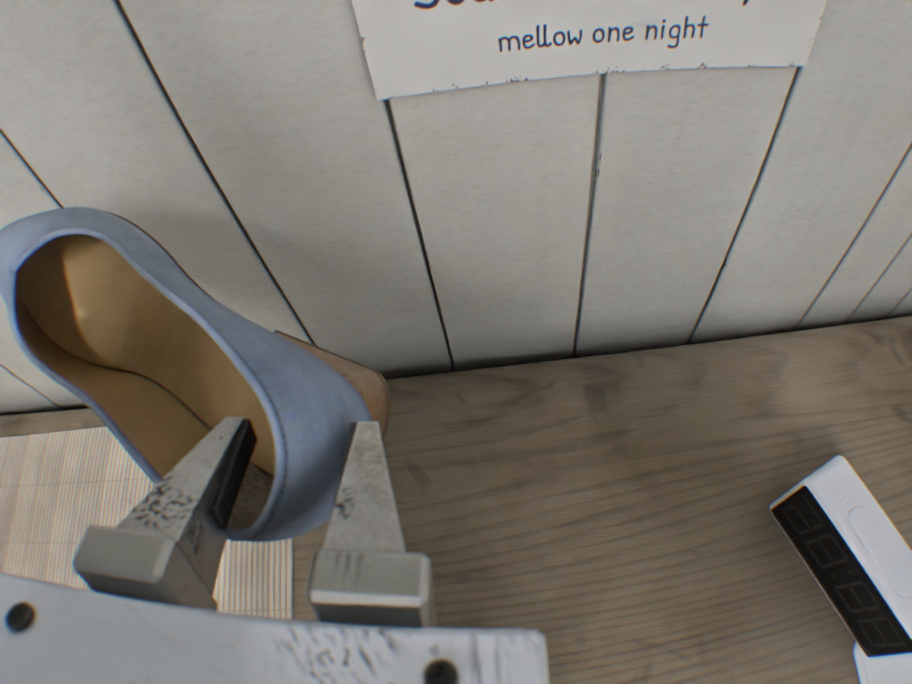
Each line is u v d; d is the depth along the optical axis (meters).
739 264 0.435
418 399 0.510
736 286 0.461
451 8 0.243
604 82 0.289
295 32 0.249
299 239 0.376
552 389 0.502
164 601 0.106
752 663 0.363
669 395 0.487
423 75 0.273
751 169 0.346
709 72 0.282
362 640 0.092
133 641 0.087
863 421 0.450
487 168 0.336
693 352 0.506
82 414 0.537
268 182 0.330
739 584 0.396
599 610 0.400
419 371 0.548
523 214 0.372
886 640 0.318
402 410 0.506
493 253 0.405
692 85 0.290
